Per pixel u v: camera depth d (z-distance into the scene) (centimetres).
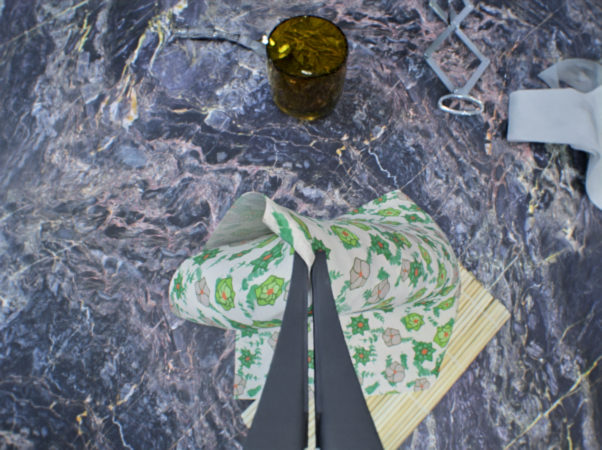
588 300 36.6
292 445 7.3
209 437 32.4
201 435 32.4
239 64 43.8
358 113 42.2
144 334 34.8
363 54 44.7
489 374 34.4
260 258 17.8
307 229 14.4
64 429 32.0
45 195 38.6
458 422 33.1
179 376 33.8
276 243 18.5
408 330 34.2
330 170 40.1
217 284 19.0
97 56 44.0
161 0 46.7
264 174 39.8
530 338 35.4
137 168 39.7
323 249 15.0
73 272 36.3
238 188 39.3
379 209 36.5
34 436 31.7
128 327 34.9
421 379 32.9
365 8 46.9
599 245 38.4
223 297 18.3
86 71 43.3
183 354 34.4
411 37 45.7
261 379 33.3
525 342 35.3
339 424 7.7
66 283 36.0
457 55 45.1
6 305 35.1
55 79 42.9
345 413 8.0
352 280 16.7
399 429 32.0
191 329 35.1
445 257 29.0
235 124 41.5
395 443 31.9
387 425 32.1
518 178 40.4
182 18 45.8
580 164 41.2
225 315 19.4
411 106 42.7
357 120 42.0
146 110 41.8
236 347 34.6
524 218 39.1
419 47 45.3
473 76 43.0
